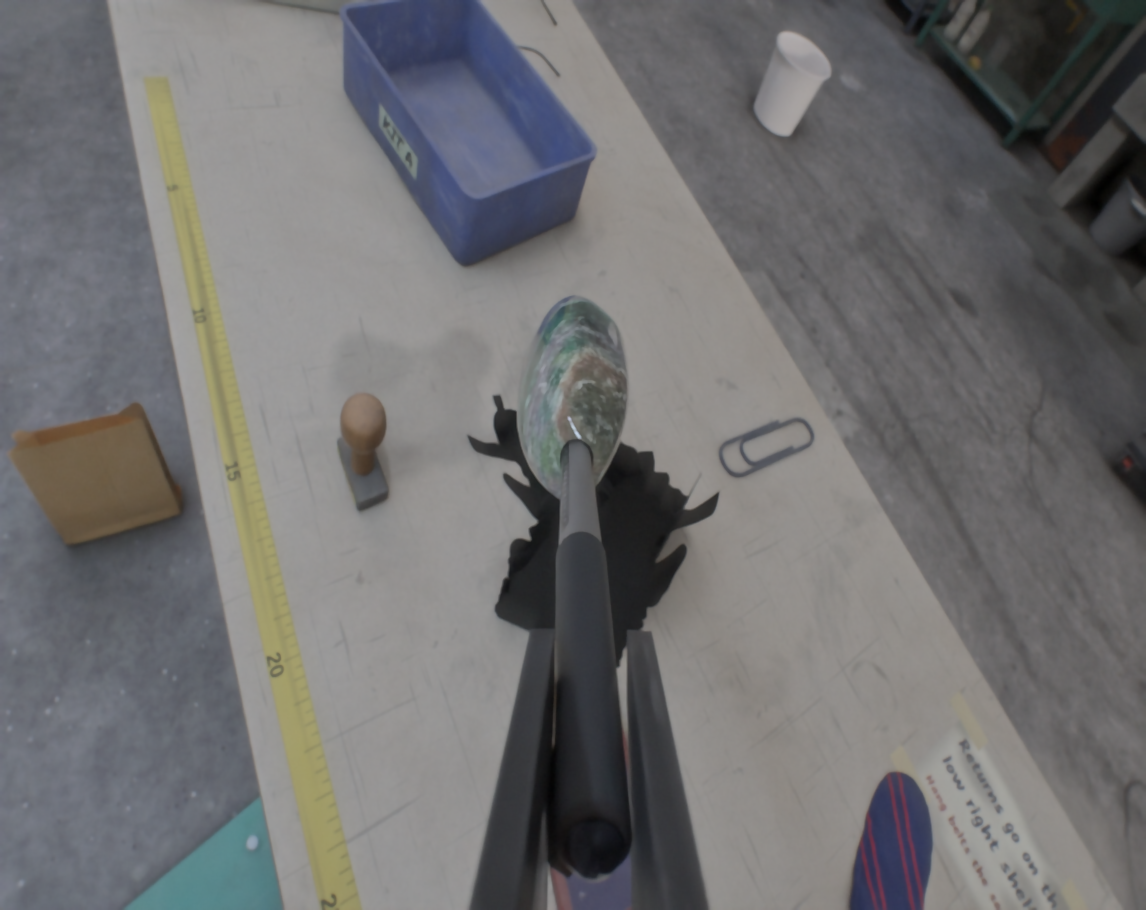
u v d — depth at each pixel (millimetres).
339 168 631
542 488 530
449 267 615
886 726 529
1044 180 3647
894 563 618
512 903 55
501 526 504
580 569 130
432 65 748
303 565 442
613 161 782
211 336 501
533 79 684
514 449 540
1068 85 3768
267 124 628
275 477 465
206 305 512
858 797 491
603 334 223
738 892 431
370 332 551
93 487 1135
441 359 561
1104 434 2572
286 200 590
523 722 82
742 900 429
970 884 486
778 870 446
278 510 454
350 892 364
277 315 530
